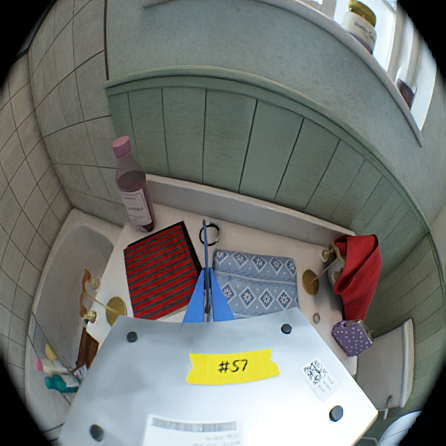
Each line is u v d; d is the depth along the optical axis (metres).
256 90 0.204
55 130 0.254
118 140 0.206
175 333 0.065
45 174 0.344
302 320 0.070
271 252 0.374
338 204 0.325
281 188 0.337
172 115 0.259
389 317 0.408
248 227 0.407
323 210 0.349
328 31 0.098
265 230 0.403
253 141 0.276
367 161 0.220
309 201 0.343
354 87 0.147
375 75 0.103
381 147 0.190
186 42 0.168
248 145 0.284
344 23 0.080
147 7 0.104
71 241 0.557
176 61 0.193
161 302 0.271
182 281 0.303
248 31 0.147
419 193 0.174
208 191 0.350
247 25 0.140
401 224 0.276
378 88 0.116
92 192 0.479
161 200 0.393
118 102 0.234
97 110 0.242
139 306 0.256
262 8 0.112
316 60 0.149
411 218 0.237
